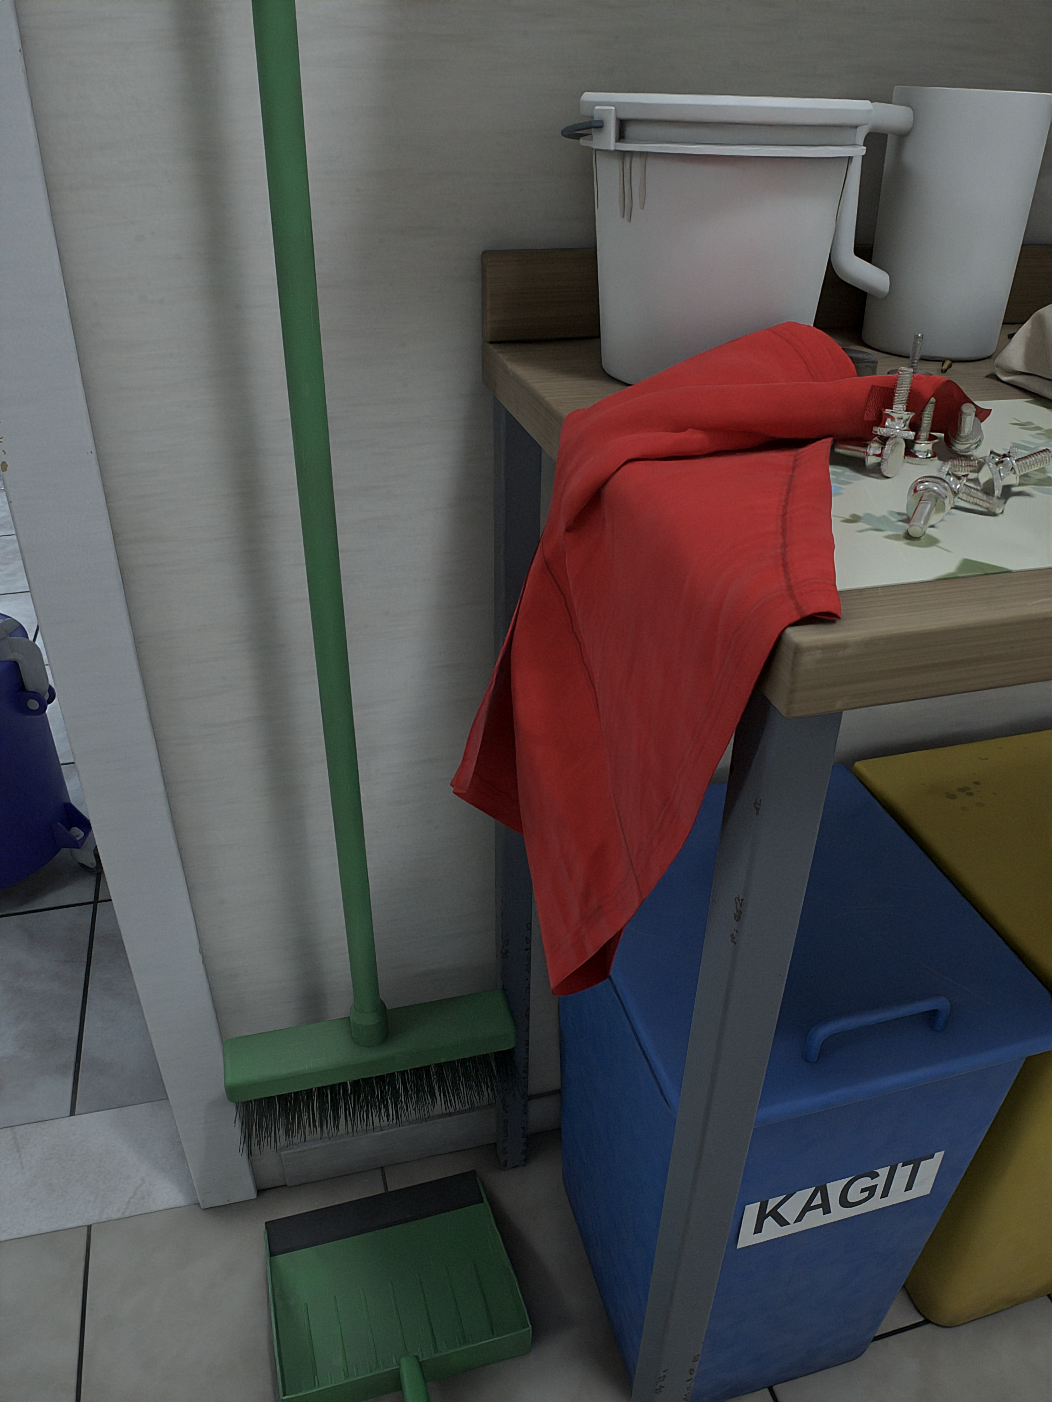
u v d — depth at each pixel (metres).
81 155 0.604
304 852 0.919
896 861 0.858
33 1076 1.273
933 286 0.661
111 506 0.719
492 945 1.040
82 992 1.395
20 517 0.694
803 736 0.381
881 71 0.697
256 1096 0.906
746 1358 0.906
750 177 0.523
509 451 0.727
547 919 0.575
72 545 0.713
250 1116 0.950
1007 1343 0.999
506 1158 1.161
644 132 0.527
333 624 0.712
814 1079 0.669
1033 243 0.794
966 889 0.836
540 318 0.709
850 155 0.533
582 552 0.515
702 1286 0.588
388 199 0.663
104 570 0.729
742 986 0.449
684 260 0.553
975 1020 0.711
